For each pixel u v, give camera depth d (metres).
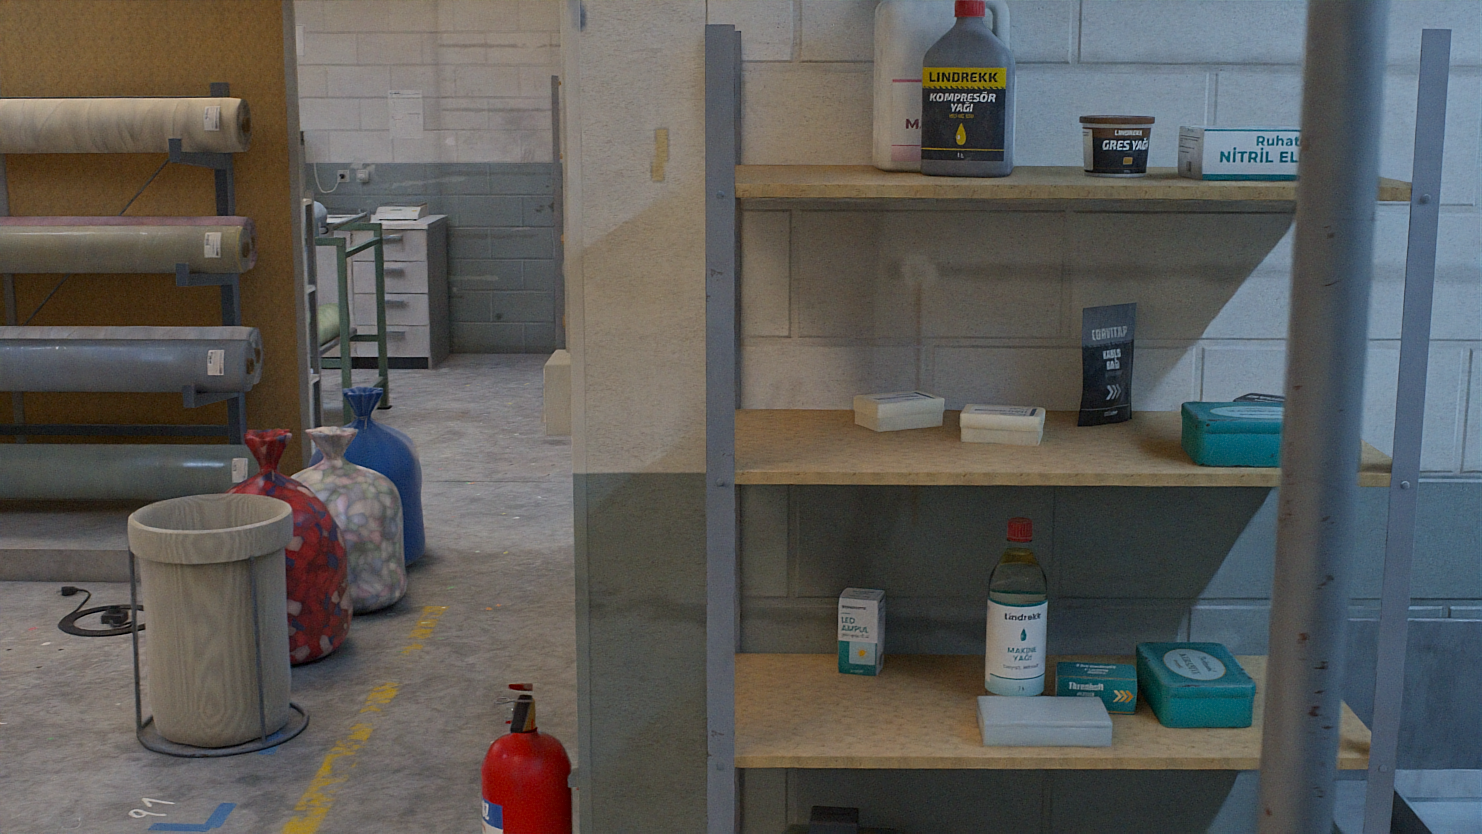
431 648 5.640
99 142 6.456
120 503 6.987
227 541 4.655
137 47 6.718
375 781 4.589
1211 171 2.259
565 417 2.711
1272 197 2.187
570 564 6.594
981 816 2.801
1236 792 2.788
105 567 6.333
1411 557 2.272
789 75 2.582
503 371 10.727
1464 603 2.727
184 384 6.313
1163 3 2.554
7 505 6.948
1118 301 2.640
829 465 2.294
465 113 11.092
